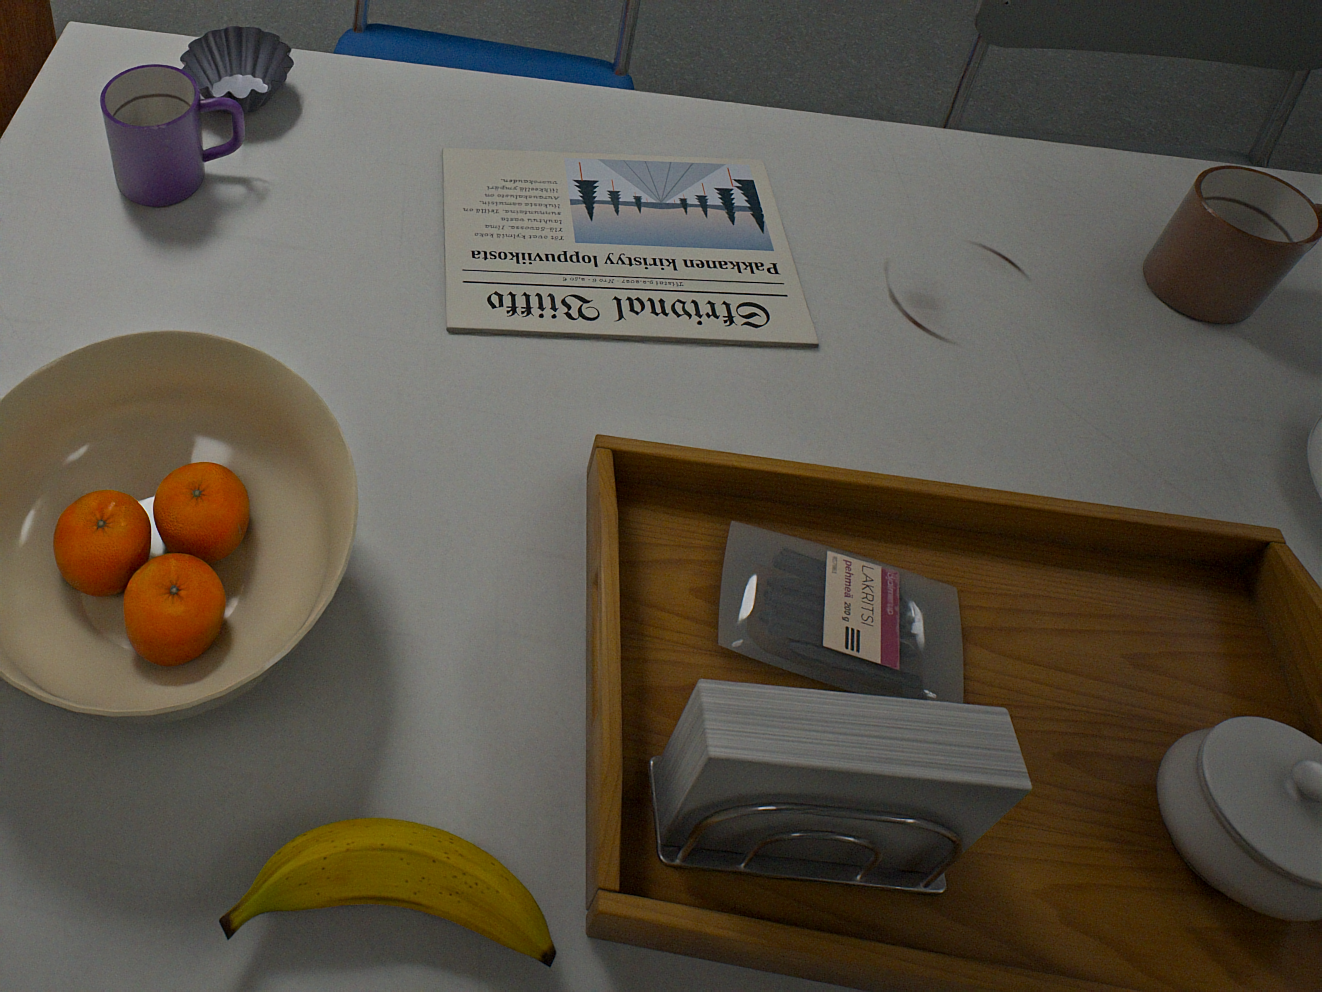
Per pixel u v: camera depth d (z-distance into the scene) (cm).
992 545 77.5
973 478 82.1
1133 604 74.5
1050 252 97.1
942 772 55.7
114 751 69.6
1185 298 91.3
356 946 62.4
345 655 73.6
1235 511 80.1
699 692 58.6
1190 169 104.0
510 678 72.5
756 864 63.8
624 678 71.5
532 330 91.2
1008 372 88.5
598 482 76.3
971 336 91.0
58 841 66.2
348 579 77.2
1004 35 140.3
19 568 75.3
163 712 62.1
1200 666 71.7
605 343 90.9
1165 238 92.3
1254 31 136.4
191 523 74.8
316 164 105.7
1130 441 84.1
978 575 76.0
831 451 83.8
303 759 69.2
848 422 85.5
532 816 66.8
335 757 69.3
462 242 97.9
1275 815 59.0
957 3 244.0
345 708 71.3
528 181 103.0
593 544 75.3
